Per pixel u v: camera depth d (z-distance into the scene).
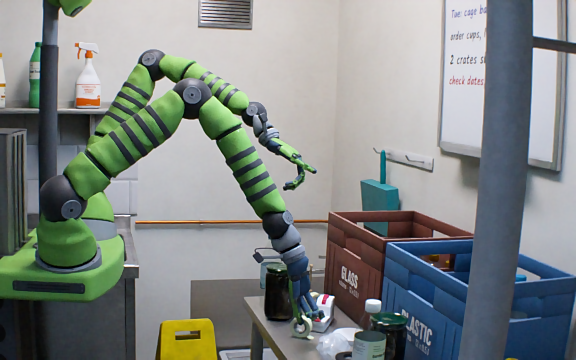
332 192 3.041
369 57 2.609
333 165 3.030
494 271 0.275
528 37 0.262
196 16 2.818
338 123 2.965
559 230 1.450
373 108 2.578
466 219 1.889
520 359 1.293
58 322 2.266
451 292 1.300
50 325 2.261
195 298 2.993
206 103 1.608
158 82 2.827
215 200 2.949
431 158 2.098
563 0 1.389
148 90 2.066
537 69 1.515
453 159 1.969
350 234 1.863
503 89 0.266
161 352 2.529
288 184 1.892
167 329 2.547
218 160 2.926
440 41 2.033
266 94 2.926
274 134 1.947
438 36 2.045
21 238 1.864
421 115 2.178
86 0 1.734
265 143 1.952
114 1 2.740
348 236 2.055
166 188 2.899
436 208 2.075
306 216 3.043
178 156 2.889
